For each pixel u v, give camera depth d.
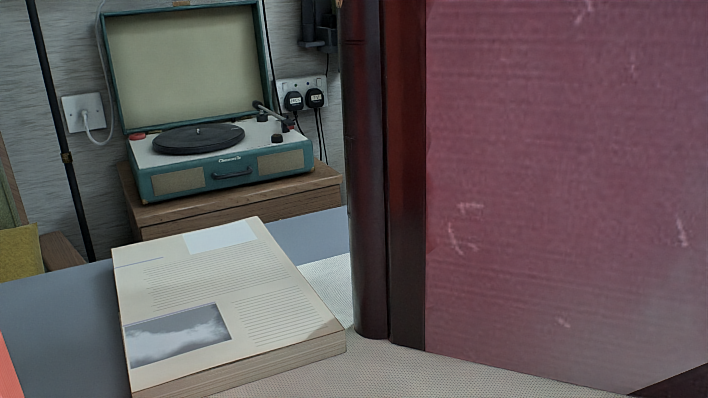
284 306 0.411
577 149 0.293
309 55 1.533
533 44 0.282
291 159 1.179
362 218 0.365
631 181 0.287
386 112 0.331
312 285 0.474
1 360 0.251
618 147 0.284
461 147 0.319
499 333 0.354
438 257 0.352
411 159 0.335
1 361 0.250
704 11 0.246
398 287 0.374
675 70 0.260
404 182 0.343
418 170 0.336
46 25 1.232
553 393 0.341
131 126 1.331
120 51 1.282
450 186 0.331
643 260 0.300
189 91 1.367
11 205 1.108
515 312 0.344
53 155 1.328
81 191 1.384
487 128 0.309
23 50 1.228
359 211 0.364
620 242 0.301
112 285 0.491
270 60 1.419
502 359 0.361
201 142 1.140
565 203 0.306
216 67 1.380
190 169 1.095
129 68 1.298
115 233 1.457
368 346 0.394
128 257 0.495
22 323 0.440
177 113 1.368
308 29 1.450
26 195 1.329
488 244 0.335
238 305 0.414
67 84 1.291
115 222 1.447
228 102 1.413
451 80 0.307
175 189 1.096
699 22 0.249
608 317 0.320
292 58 1.515
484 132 0.310
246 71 1.413
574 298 0.325
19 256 1.010
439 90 0.312
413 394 0.347
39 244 1.080
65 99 1.286
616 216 0.297
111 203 1.427
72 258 1.093
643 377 0.325
